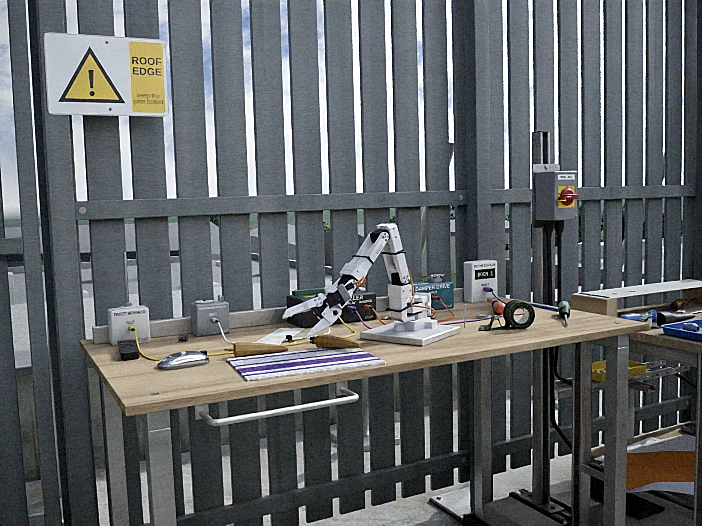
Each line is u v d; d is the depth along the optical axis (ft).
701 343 5.501
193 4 6.390
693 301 7.454
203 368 4.638
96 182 6.114
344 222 7.267
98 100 5.784
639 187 9.117
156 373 4.535
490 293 7.108
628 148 9.111
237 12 6.585
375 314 6.254
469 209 7.801
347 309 6.105
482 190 7.687
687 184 9.704
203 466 6.749
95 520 6.020
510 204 8.289
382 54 7.332
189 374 4.488
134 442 6.426
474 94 7.577
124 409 3.845
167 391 4.100
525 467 9.467
